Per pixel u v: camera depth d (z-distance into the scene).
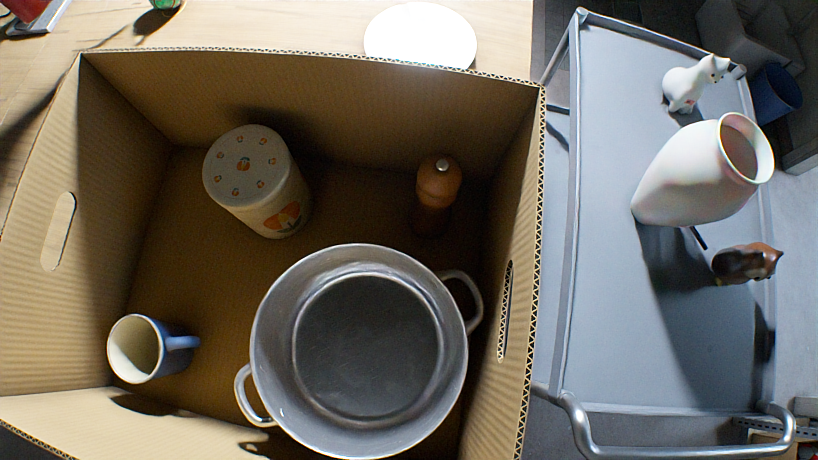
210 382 0.458
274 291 0.380
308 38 0.618
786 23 1.577
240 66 0.346
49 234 0.503
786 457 0.988
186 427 0.383
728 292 0.581
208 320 0.481
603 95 0.674
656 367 0.543
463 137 0.432
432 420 0.364
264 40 0.615
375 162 0.529
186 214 0.518
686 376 0.540
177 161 0.540
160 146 0.511
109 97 0.386
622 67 0.697
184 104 0.423
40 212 0.311
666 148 0.468
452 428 0.460
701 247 0.601
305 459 0.378
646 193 0.525
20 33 0.617
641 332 0.558
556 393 0.510
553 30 1.784
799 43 1.526
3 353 0.266
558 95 1.671
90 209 0.387
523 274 0.304
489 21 0.645
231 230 0.515
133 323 0.407
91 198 0.387
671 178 0.451
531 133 0.336
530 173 0.324
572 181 0.615
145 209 0.499
